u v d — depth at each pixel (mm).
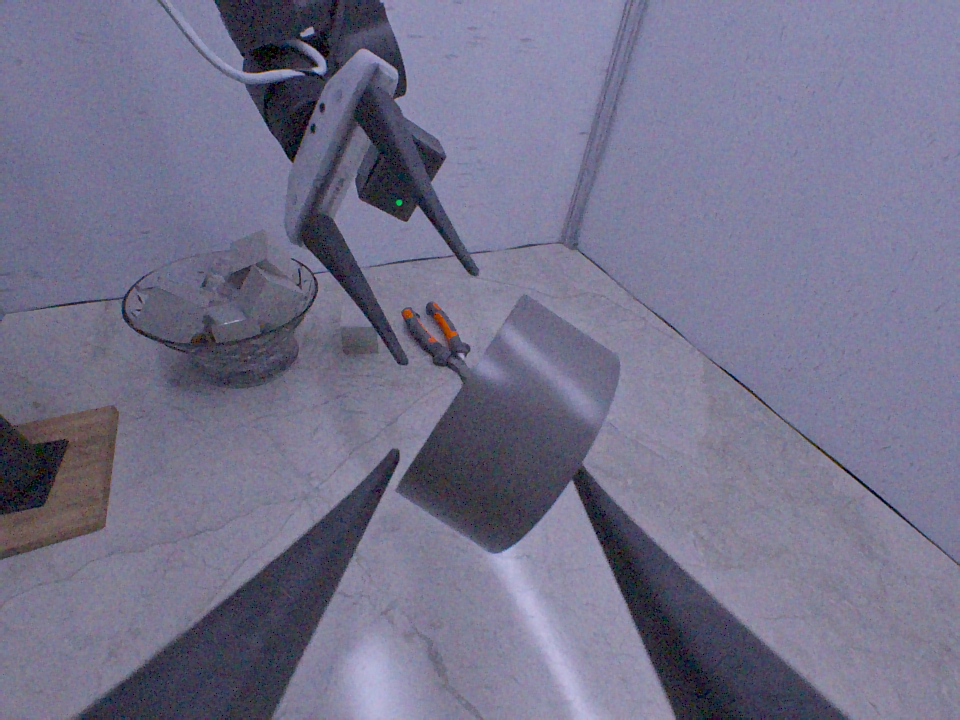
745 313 639
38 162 493
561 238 956
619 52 704
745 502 507
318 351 601
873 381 517
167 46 477
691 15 611
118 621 342
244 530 407
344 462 476
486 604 387
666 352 707
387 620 368
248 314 486
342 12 271
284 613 75
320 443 490
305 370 571
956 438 464
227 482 441
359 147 257
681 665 69
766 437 592
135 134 516
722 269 657
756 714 57
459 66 627
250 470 454
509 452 138
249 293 495
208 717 56
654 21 661
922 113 429
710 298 685
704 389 650
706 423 596
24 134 473
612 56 722
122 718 54
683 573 89
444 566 407
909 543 495
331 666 339
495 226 851
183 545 391
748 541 469
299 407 524
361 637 356
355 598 377
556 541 440
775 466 555
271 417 508
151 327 440
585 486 137
